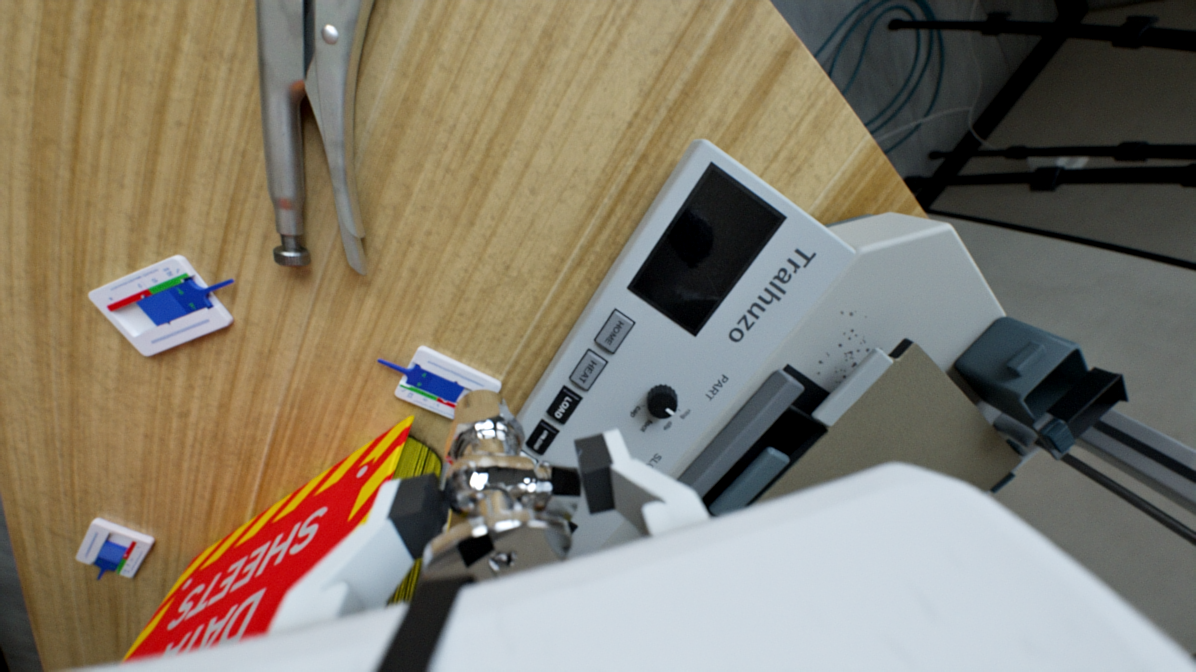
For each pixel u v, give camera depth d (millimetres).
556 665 51
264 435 245
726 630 52
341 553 82
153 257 180
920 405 216
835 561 59
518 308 239
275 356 221
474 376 251
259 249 191
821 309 203
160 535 268
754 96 205
